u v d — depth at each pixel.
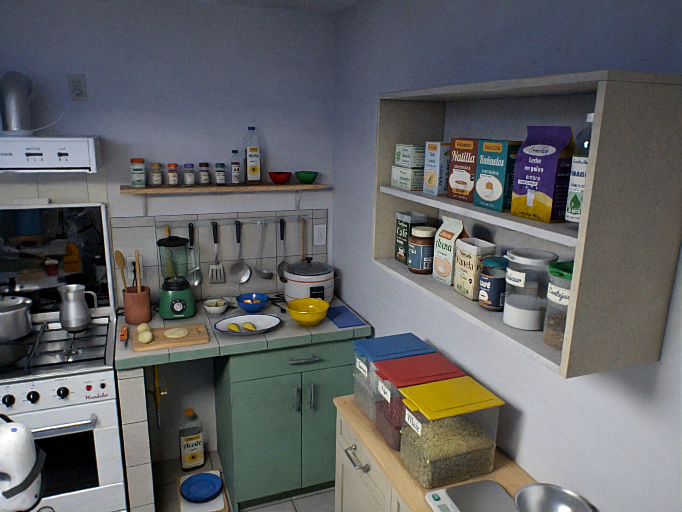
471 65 1.620
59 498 2.109
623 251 0.978
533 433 1.478
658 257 1.016
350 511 1.872
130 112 2.405
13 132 2.086
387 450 1.600
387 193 1.754
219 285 2.741
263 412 2.368
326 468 2.568
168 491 2.634
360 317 2.527
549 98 1.318
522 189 1.169
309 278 2.580
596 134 0.897
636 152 0.931
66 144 1.941
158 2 2.339
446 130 1.761
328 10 2.555
